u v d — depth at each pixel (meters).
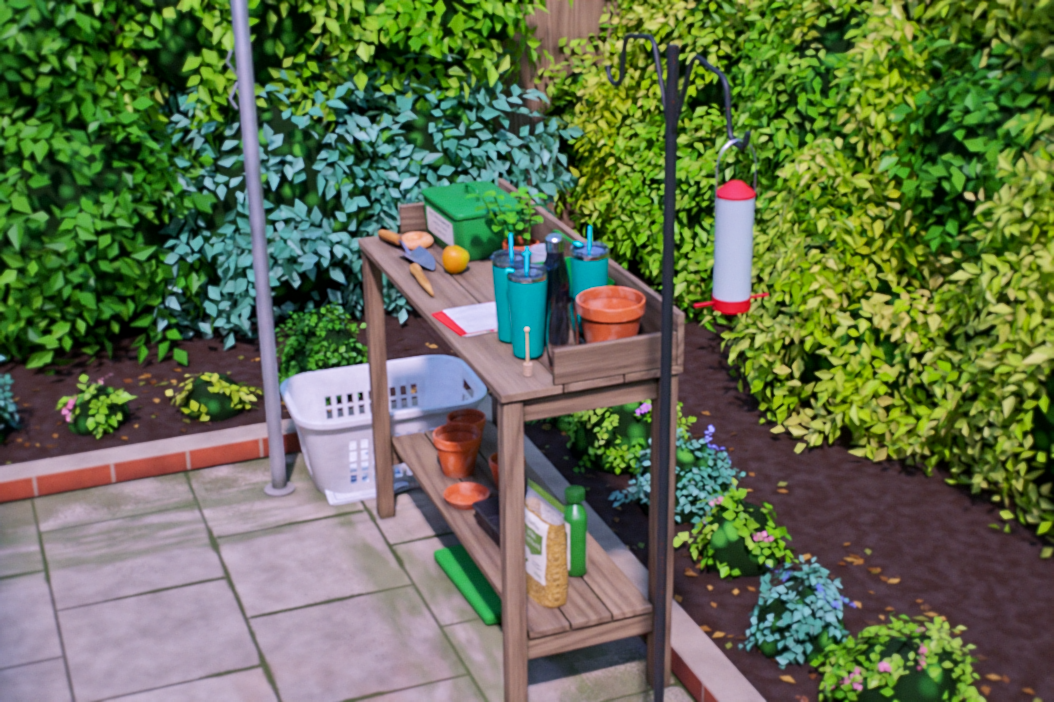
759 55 5.045
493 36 5.860
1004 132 4.224
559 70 6.461
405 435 4.495
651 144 5.925
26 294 5.229
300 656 3.885
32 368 5.467
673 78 2.767
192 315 5.580
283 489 4.680
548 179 5.883
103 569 4.289
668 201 2.854
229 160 5.379
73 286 5.348
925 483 4.581
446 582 4.199
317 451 4.584
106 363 5.500
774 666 3.730
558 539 3.560
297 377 4.811
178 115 5.442
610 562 3.820
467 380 4.831
